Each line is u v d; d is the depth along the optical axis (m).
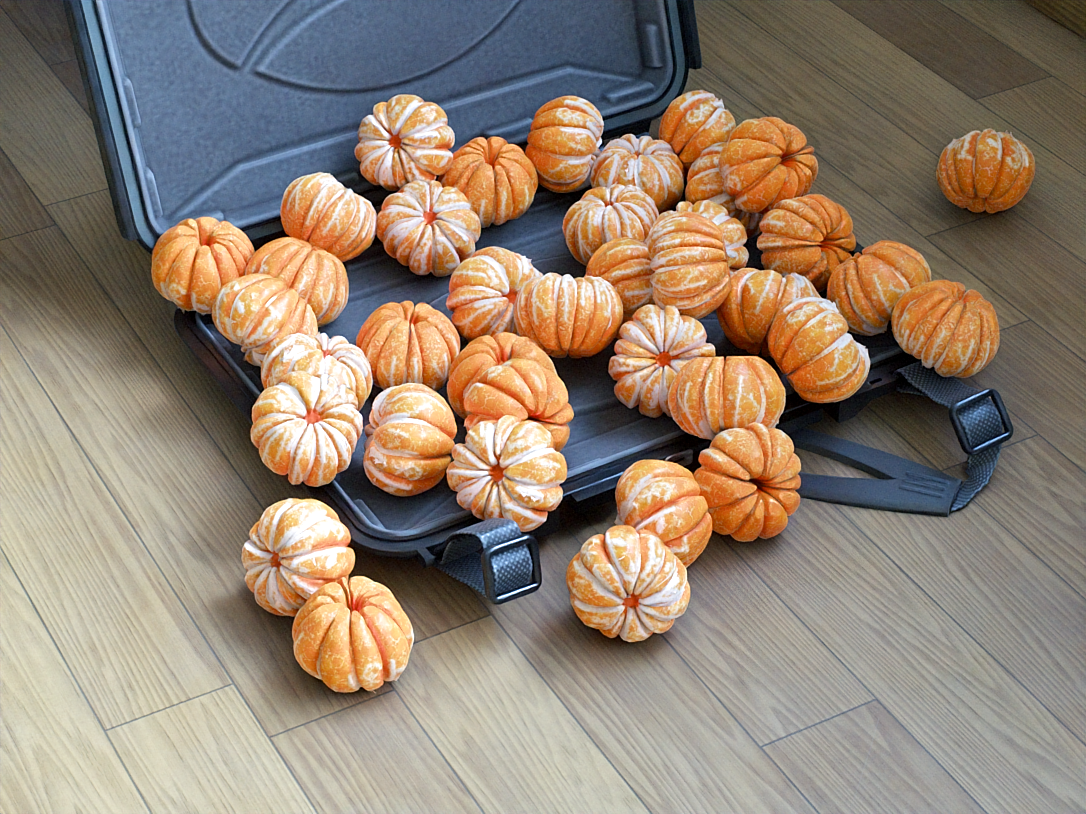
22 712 1.127
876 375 1.294
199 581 1.202
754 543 1.217
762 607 1.177
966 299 1.285
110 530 1.236
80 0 1.312
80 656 1.158
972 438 1.246
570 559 1.210
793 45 1.658
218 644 1.163
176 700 1.131
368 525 1.197
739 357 1.221
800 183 1.370
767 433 1.200
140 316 1.398
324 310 1.329
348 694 1.132
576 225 1.376
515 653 1.153
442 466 1.210
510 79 1.475
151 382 1.344
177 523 1.240
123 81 1.343
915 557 1.206
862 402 1.286
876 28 1.676
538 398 1.209
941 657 1.145
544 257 1.416
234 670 1.147
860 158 1.530
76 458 1.287
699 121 1.428
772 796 1.072
